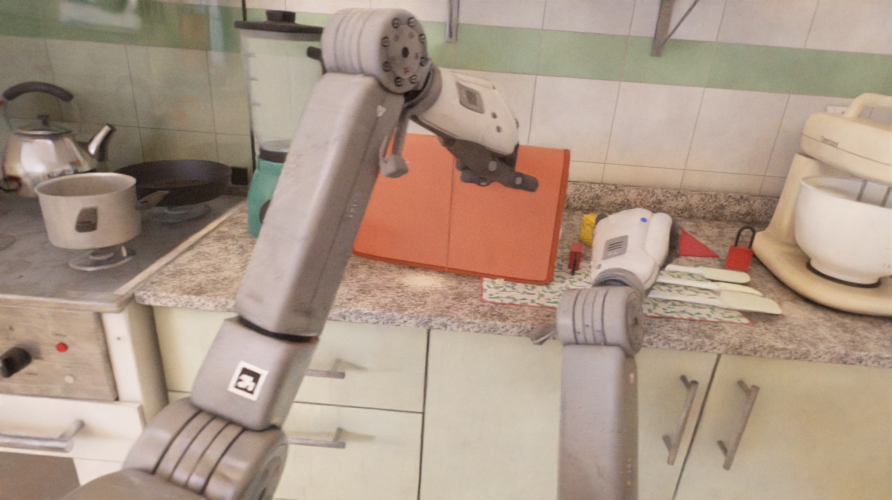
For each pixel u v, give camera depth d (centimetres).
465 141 61.3
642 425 89.0
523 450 92.5
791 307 89.7
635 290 58.6
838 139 93.0
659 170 130.4
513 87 124.5
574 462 53.5
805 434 88.0
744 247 102.8
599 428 52.9
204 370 46.1
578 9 117.3
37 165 105.7
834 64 119.0
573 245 98.9
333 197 47.9
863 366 82.4
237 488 41.7
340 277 51.5
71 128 112.2
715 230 125.0
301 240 46.9
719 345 78.3
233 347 46.5
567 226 120.5
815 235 90.2
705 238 119.2
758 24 116.6
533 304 84.3
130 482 38.3
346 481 97.5
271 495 49.5
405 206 90.6
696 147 127.7
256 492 44.7
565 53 121.0
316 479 97.7
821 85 120.8
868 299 87.0
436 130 59.7
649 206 132.0
